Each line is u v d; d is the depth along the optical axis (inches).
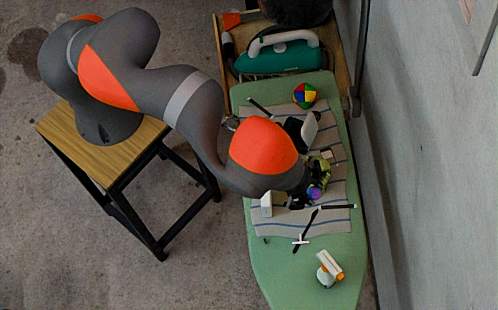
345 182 68.13
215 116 49.40
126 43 50.27
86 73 51.66
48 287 115.92
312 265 67.53
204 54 115.89
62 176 120.01
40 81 126.69
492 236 37.72
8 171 124.29
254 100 73.79
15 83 128.68
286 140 46.81
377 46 64.62
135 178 114.94
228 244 106.66
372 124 76.96
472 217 41.59
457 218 45.50
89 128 77.70
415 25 47.30
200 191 110.32
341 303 65.67
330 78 71.22
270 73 74.25
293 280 67.89
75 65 58.57
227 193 108.62
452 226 47.25
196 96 48.46
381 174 76.29
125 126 77.46
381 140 72.65
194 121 49.06
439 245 52.25
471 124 38.41
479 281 41.76
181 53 117.53
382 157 73.81
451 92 41.52
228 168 49.54
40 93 126.01
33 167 122.58
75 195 118.20
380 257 85.87
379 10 59.59
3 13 134.40
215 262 106.74
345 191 67.93
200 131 49.43
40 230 119.02
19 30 131.70
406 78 54.45
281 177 48.44
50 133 82.99
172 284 108.39
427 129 50.38
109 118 75.50
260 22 94.64
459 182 43.56
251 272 104.36
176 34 118.83
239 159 48.21
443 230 50.23
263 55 72.26
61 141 82.16
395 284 76.49
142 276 110.47
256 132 46.52
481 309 41.94
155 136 77.88
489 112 34.45
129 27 50.12
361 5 63.95
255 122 46.86
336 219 67.65
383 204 77.99
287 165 47.96
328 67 88.78
